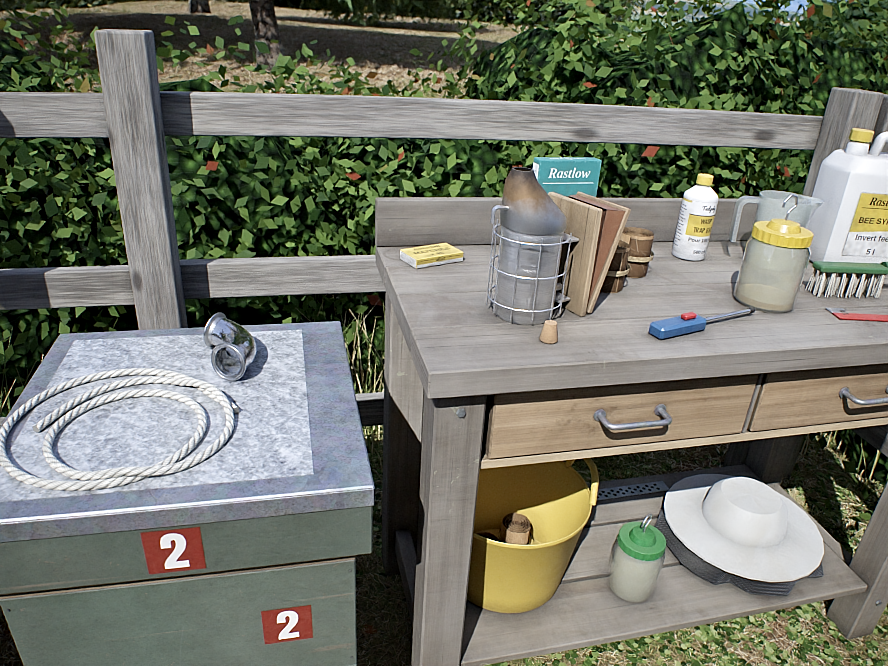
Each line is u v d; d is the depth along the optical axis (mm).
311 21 13430
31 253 1819
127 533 780
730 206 1521
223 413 957
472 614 1361
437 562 1103
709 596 1437
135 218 1299
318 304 2292
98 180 1910
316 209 2060
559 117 1503
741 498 1534
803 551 1494
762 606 1417
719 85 2339
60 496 774
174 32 8536
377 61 6711
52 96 1246
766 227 1149
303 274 1528
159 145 1260
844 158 1357
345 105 1384
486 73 2786
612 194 2235
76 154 1849
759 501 1528
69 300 1427
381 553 1736
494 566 1282
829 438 2310
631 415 1066
